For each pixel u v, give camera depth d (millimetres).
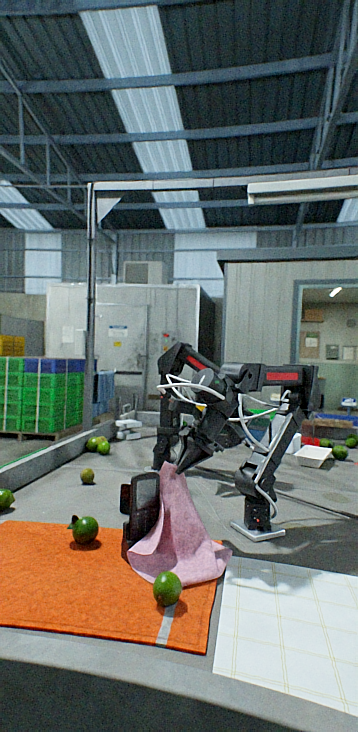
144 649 607
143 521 842
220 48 5879
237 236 10051
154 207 9311
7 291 10974
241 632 646
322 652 622
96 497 1174
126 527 831
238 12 5437
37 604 695
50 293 7994
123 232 10499
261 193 1645
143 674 469
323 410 8968
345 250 5199
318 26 5582
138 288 7681
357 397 9397
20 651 502
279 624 670
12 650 504
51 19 5732
